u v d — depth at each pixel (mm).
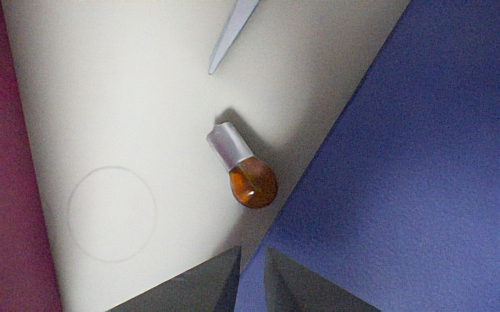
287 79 196
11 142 201
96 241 205
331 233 115
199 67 204
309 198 116
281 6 199
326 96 192
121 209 204
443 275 112
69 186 210
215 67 196
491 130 112
